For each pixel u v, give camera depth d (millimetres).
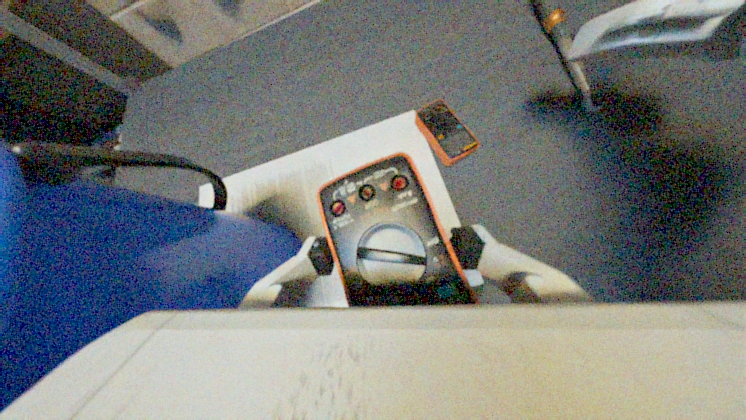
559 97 300
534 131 295
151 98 514
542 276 55
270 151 388
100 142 915
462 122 322
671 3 131
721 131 248
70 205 97
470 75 340
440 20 384
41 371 72
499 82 326
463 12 378
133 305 100
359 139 353
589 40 182
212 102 461
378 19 419
